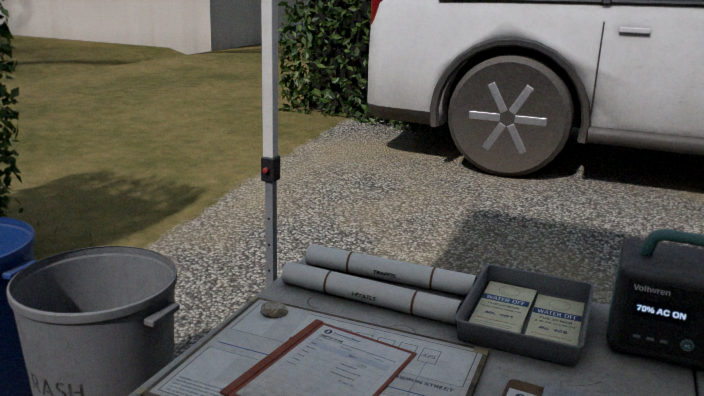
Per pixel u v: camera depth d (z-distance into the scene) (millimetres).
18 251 2078
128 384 1834
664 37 3478
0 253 2365
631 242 1369
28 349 1791
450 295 1533
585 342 1350
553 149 3847
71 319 1696
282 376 1180
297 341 1295
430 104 4046
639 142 3636
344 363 1226
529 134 3878
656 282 1230
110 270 2136
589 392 1184
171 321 1949
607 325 1368
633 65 3565
